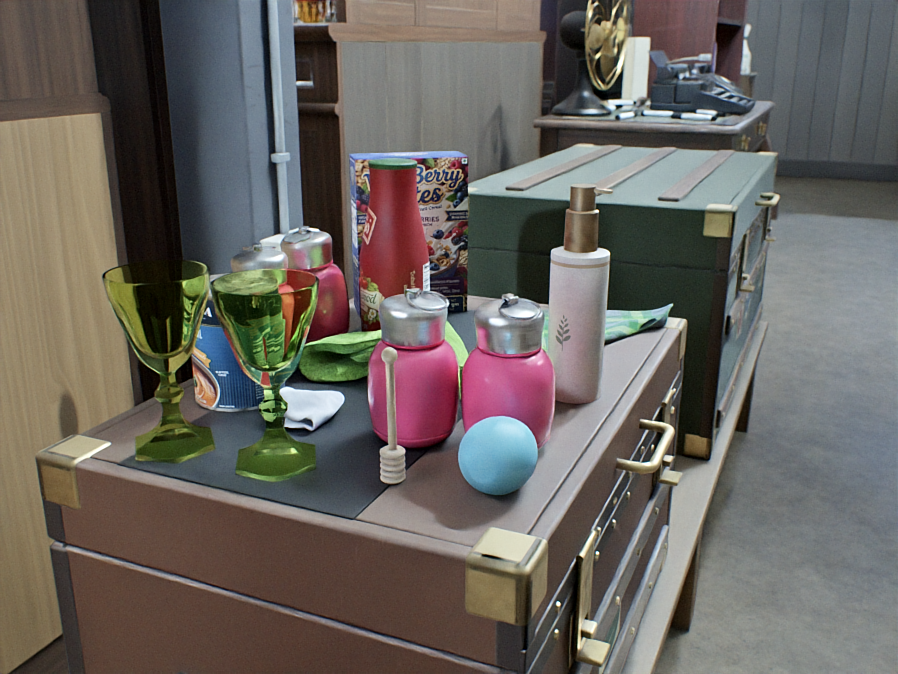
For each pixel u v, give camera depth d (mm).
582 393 863
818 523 1877
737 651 1481
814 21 6431
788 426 2354
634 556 939
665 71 2631
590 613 803
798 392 2584
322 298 994
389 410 692
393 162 971
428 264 1017
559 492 696
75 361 1323
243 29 1345
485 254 1584
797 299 3526
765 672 1432
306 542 662
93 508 749
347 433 797
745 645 1496
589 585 744
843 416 2417
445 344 758
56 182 1249
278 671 714
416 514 663
